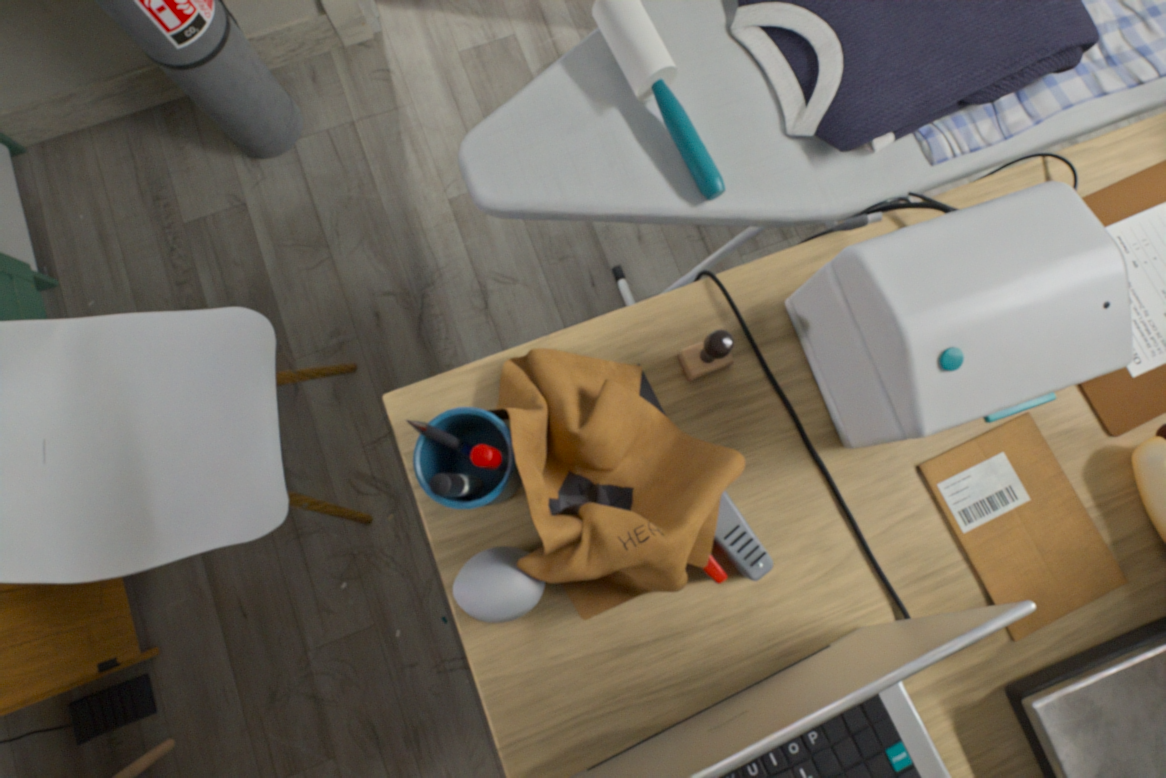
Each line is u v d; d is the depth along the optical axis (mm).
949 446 521
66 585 1138
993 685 488
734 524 482
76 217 1494
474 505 407
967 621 298
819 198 560
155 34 1118
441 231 1503
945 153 569
